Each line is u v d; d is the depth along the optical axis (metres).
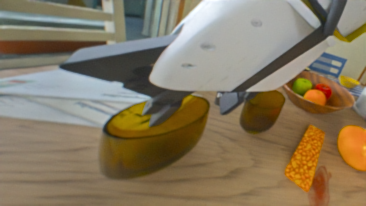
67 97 0.168
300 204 0.142
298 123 0.279
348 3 0.055
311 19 0.056
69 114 0.154
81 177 0.112
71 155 0.123
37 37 0.381
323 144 0.242
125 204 0.105
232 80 0.080
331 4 0.054
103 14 0.487
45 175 0.107
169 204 0.113
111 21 0.513
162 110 0.088
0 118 0.133
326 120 0.327
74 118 0.152
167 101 0.081
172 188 0.123
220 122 0.216
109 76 0.057
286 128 0.252
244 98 0.141
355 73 2.177
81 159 0.122
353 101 0.348
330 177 0.183
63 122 0.145
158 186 0.121
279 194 0.145
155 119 0.088
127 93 0.204
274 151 0.195
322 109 0.278
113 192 0.109
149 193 0.115
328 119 0.335
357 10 0.059
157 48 0.057
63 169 0.113
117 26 0.529
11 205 0.090
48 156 0.118
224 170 0.151
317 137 0.240
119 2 0.516
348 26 0.067
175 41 0.055
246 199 0.132
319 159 0.207
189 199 0.119
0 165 0.105
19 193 0.095
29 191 0.097
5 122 0.131
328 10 0.055
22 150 0.116
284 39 0.068
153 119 0.091
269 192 0.144
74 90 0.181
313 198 0.151
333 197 0.159
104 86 0.203
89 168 0.118
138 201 0.109
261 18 0.053
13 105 0.145
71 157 0.122
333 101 0.421
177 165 0.141
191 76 0.063
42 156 0.116
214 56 0.058
